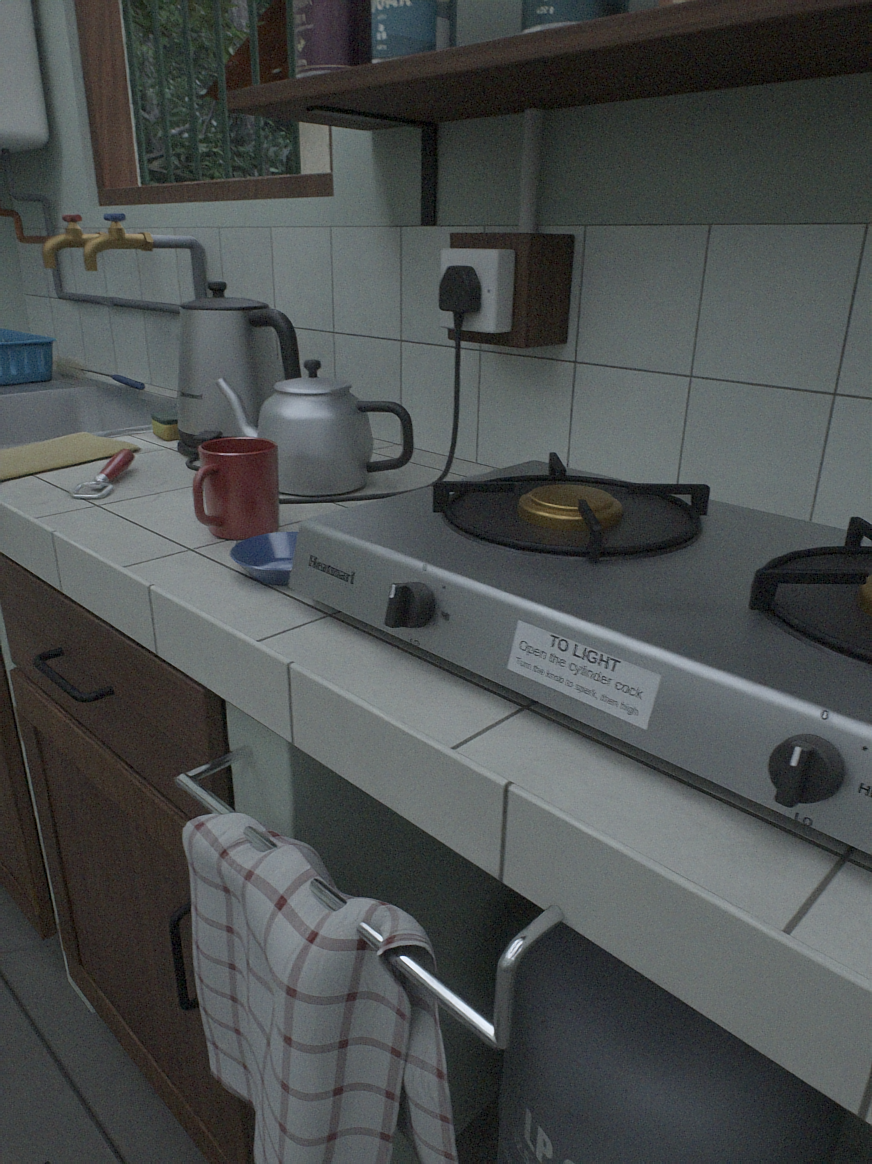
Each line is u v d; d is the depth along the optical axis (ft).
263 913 1.808
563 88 2.639
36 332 6.772
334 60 3.083
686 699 1.463
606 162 2.970
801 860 1.337
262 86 3.047
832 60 2.196
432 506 2.219
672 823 1.418
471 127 3.334
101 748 2.975
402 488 3.344
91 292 5.921
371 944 1.668
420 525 2.149
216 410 3.634
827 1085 1.188
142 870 3.017
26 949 4.712
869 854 1.352
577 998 2.299
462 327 3.104
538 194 3.198
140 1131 3.758
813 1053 1.190
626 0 2.419
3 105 5.381
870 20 1.811
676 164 2.796
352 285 4.013
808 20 1.818
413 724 1.700
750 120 2.599
